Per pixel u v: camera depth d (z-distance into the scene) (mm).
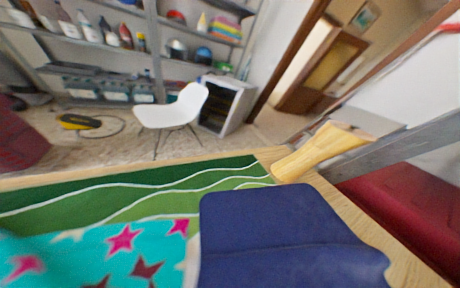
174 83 1636
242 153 289
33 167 751
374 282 143
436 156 649
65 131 1138
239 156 276
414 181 451
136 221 140
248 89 1188
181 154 1231
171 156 1180
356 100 900
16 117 685
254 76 1872
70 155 956
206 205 171
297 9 1217
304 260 138
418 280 156
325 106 3491
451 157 615
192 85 1090
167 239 131
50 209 132
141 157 1092
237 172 235
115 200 152
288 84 3088
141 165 202
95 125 1244
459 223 316
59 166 870
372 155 237
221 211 168
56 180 156
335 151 168
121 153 1078
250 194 201
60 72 1158
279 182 240
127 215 143
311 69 2493
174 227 141
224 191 194
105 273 104
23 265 93
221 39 1335
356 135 152
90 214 136
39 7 1041
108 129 1287
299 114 3517
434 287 154
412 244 320
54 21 1027
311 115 3849
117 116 1510
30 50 1206
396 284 147
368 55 2821
